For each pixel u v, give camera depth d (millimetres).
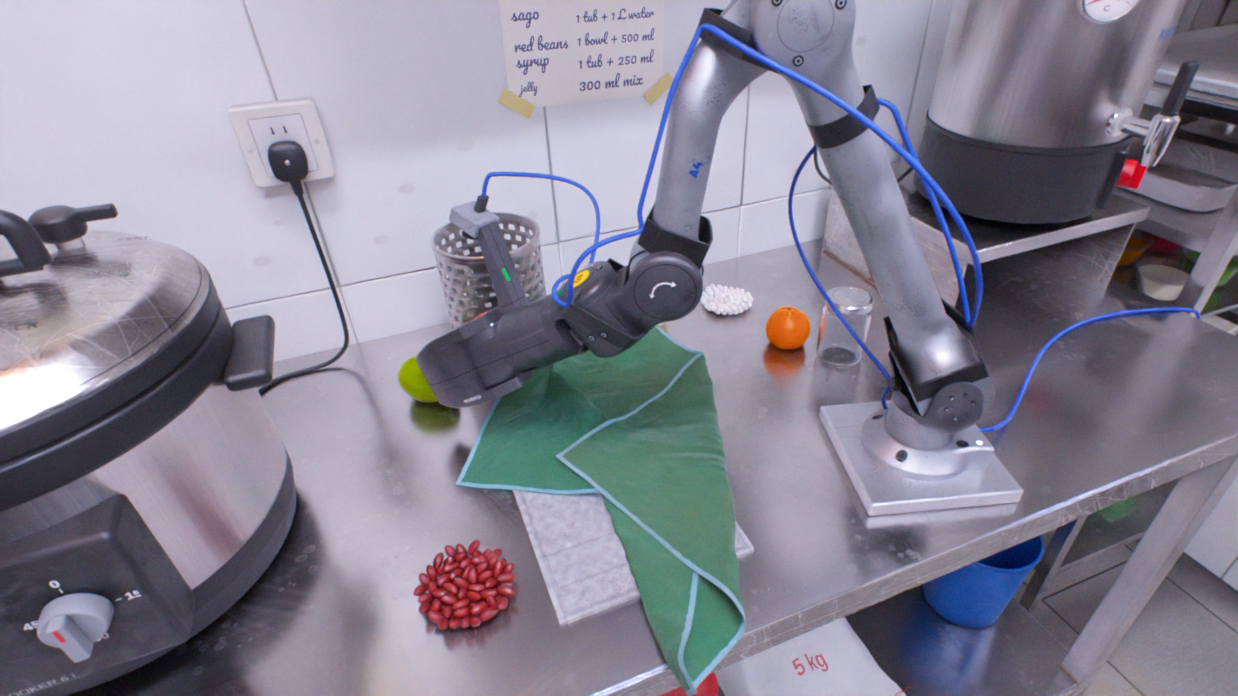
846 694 1107
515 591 592
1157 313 921
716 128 511
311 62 736
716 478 664
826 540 627
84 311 459
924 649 1224
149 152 724
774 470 702
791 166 1051
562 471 702
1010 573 1130
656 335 897
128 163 723
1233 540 1475
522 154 878
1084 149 785
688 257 563
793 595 580
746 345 891
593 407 760
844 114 486
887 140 449
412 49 765
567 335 629
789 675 1098
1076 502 661
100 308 463
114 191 732
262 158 741
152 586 471
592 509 661
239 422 558
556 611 570
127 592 462
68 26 647
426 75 785
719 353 878
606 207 966
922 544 620
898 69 1030
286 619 578
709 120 502
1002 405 775
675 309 577
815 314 948
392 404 813
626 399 797
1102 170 814
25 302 460
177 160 738
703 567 588
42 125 680
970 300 965
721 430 756
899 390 653
